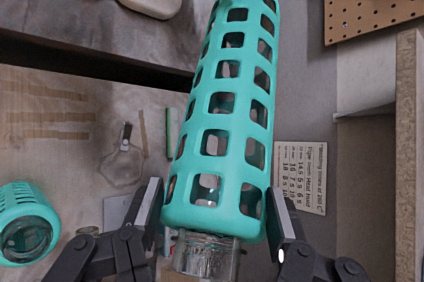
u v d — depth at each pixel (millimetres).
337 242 501
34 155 450
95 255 105
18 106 434
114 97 545
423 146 281
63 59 582
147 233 118
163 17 535
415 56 253
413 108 255
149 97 602
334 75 503
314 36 534
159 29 551
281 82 599
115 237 108
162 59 557
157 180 141
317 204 529
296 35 567
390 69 430
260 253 653
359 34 446
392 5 408
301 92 559
